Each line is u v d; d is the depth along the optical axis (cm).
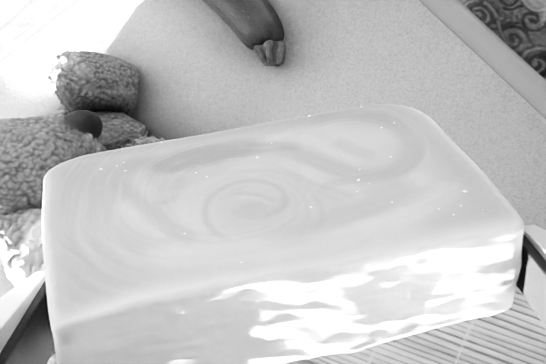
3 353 11.5
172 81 52.2
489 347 44.8
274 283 11.5
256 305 11.7
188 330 11.6
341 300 11.9
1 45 55.2
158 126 52.2
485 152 46.6
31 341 12.4
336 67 49.4
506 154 46.2
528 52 71.9
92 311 11.0
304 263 11.6
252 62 50.9
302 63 50.0
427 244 11.8
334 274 11.6
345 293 11.9
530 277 12.5
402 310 12.4
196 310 11.4
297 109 49.8
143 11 53.2
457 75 47.4
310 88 49.7
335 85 49.3
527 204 45.7
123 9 53.6
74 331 10.9
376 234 12.1
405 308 12.4
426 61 47.9
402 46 48.4
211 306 11.5
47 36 55.0
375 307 12.2
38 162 36.1
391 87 48.4
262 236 12.4
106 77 48.1
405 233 12.1
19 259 33.3
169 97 52.2
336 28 49.6
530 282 12.5
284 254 11.9
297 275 11.4
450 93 47.4
